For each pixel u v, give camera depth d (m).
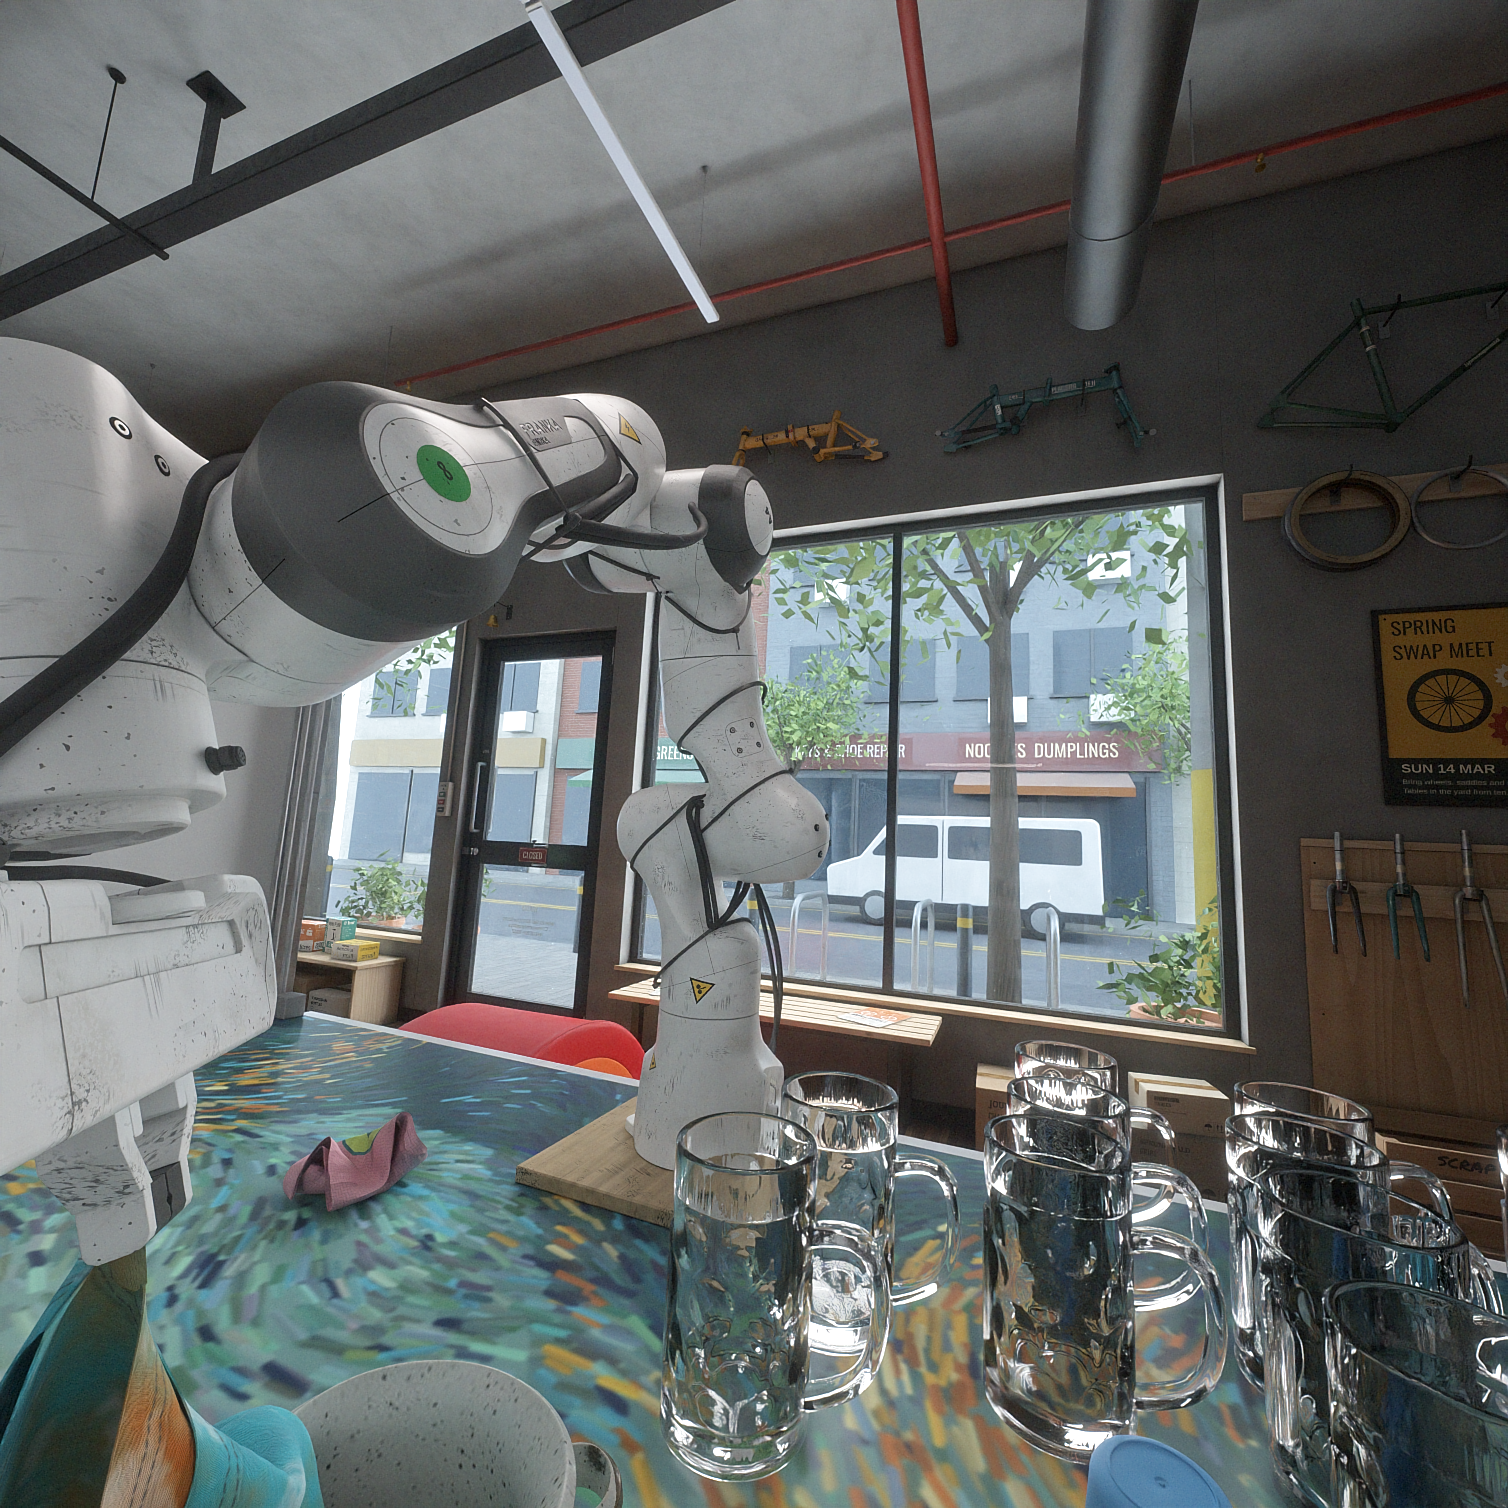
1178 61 1.757
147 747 0.236
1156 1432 0.406
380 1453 0.322
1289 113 2.604
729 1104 0.685
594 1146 0.708
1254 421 2.813
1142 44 1.688
